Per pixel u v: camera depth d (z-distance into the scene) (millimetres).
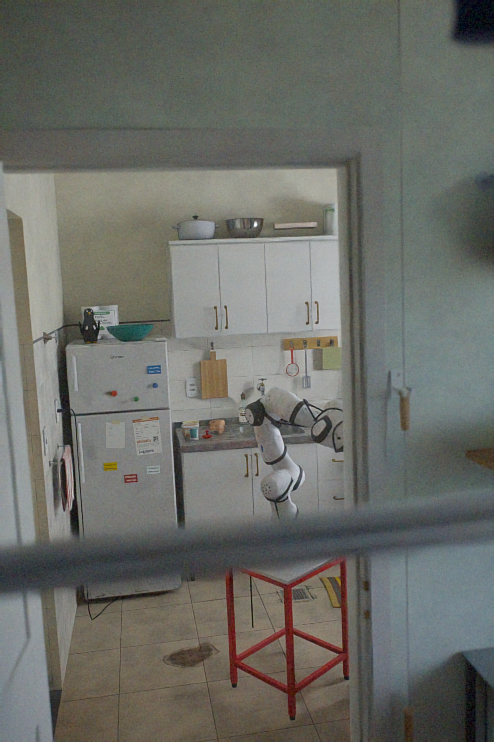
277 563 502
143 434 3813
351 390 1703
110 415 3771
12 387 1428
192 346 4443
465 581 1780
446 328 1685
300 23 1536
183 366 4449
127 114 1497
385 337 1650
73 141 1474
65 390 4037
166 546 485
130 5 1471
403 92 1595
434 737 1822
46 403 3170
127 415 3786
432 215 1644
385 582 1729
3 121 1456
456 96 1618
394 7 1567
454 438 1725
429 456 1719
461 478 1742
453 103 1619
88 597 3874
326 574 4166
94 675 3178
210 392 4469
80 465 3716
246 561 497
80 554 475
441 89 1610
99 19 1463
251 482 4100
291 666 2750
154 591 3939
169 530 506
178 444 4166
